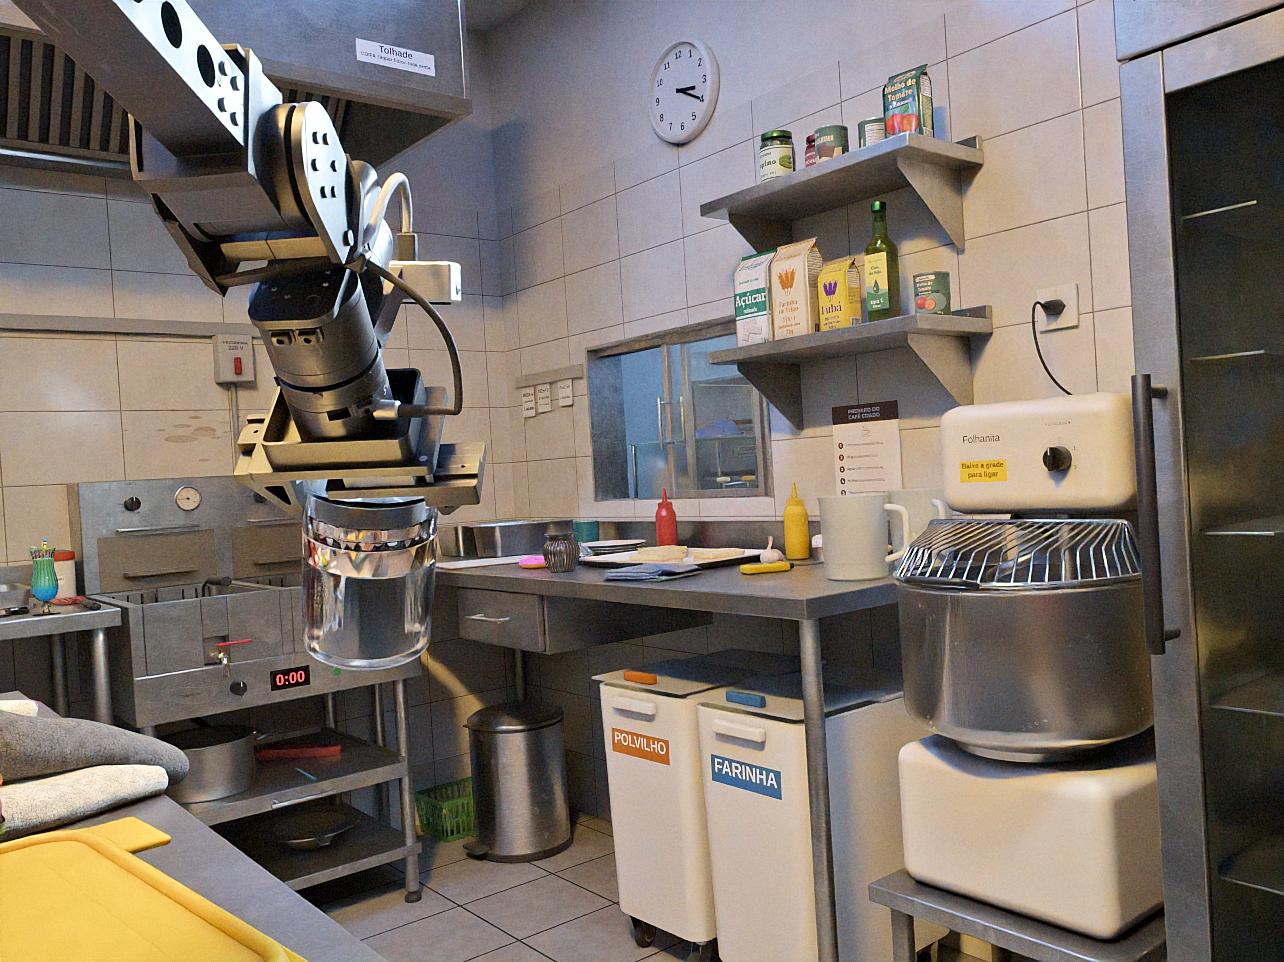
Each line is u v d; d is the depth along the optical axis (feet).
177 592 9.258
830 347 7.640
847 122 8.243
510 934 8.605
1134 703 5.019
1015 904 5.248
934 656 5.260
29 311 9.293
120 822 1.481
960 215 7.444
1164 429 4.269
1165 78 4.192
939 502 7.007
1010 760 5.259
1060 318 6.907
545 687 12.087
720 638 9.718
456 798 11.632
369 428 1.929
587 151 10.903
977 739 5.116
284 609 8.594
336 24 7.884
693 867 7.493
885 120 7.275
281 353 1.781
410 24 8.270
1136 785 5.055
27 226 9.302
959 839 5.478
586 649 11.407
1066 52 6.822
